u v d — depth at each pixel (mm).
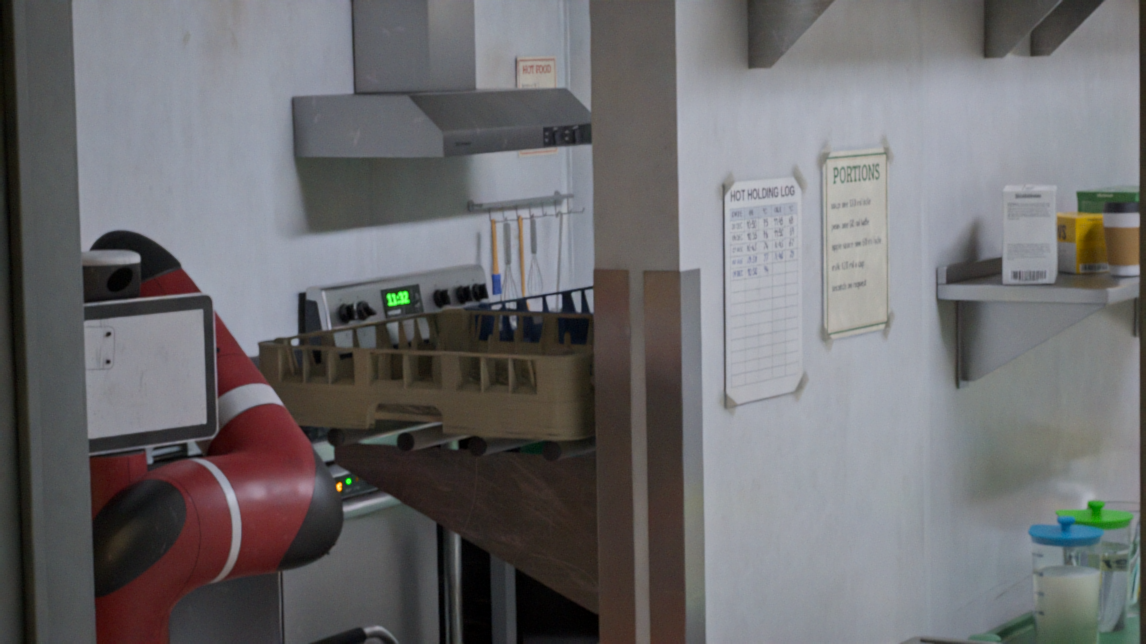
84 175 6601
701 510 3603
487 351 3969
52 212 2241
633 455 3596
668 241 3543
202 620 6303
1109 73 4794
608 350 3598
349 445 3889
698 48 3560
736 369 3668
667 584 3587
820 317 3880
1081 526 4251
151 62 6794
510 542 3774
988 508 4406
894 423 4098
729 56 3631
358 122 7178
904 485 4135
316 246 7385
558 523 3734
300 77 7302
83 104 6590
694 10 3548
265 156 7187
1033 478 4560
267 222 7203
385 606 6531
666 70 3522
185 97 6907
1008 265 4166
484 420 3729
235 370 3306
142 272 3393
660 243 3548
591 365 4353
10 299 2203
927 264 4174
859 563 4012
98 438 3133
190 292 3387
